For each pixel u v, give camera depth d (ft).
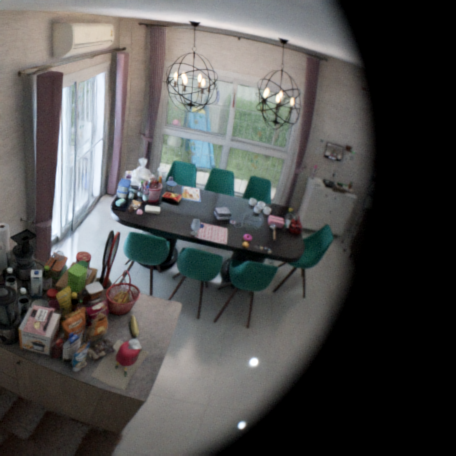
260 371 5.860
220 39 12.253
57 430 5.732
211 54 12.802
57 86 8.187
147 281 10.710
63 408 5.829
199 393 6.003
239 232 8.900
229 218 9.653
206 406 5.506
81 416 5.618
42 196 9.285
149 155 15.906
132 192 11.328
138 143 16.674
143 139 15.865
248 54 11.689
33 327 5.336
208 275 8.126
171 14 6.346
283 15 1.997
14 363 5.910
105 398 4.785
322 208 10.290
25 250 7.331
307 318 6.838
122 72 13.537
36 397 6.216
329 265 8.662
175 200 11.107
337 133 9.751
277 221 8.721
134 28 14.459
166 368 7.150
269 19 2.741
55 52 9.258
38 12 8.249
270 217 9.118
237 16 3.526
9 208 8.894
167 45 13.887
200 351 7.396
